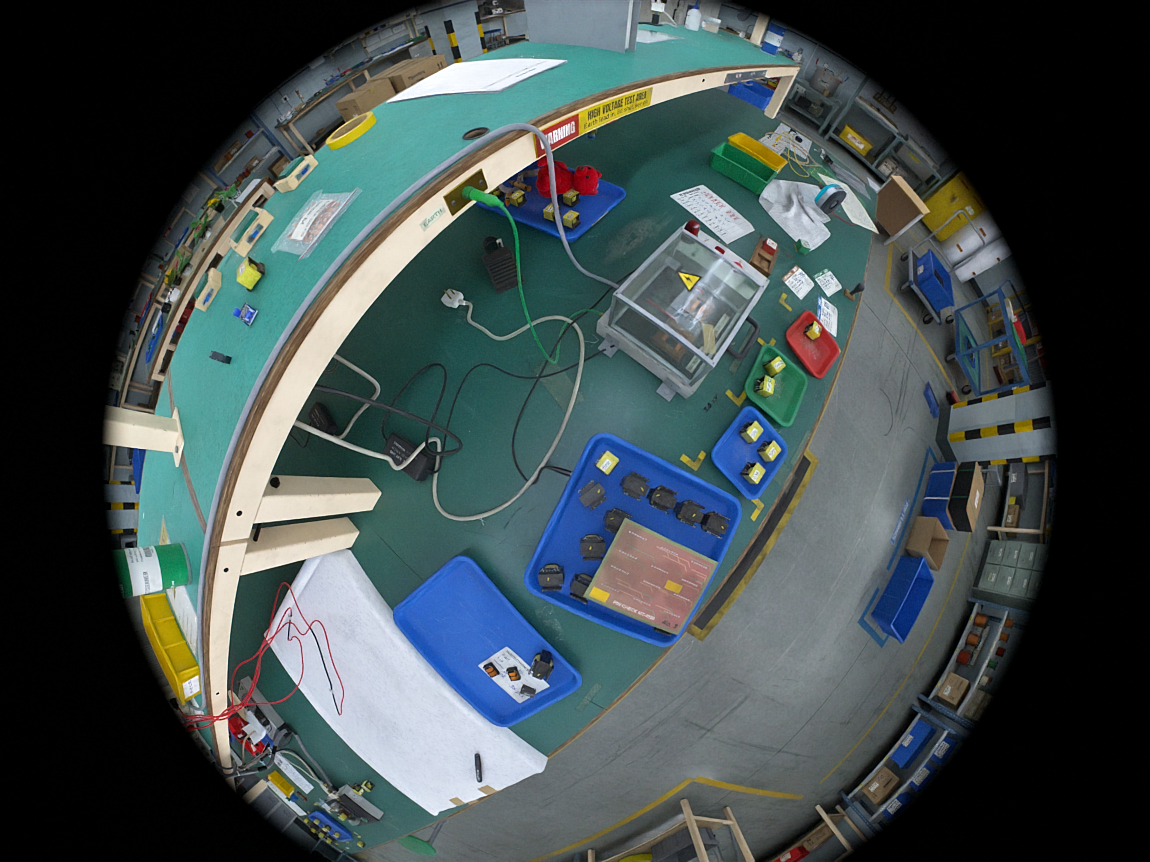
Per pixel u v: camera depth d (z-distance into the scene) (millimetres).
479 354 547
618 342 519
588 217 570
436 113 219
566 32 215
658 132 612
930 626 1164
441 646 501
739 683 1190
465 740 453
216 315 198
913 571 1061
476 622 506
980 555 1190
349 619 474
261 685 475
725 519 480
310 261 197
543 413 537
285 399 219
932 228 1382
